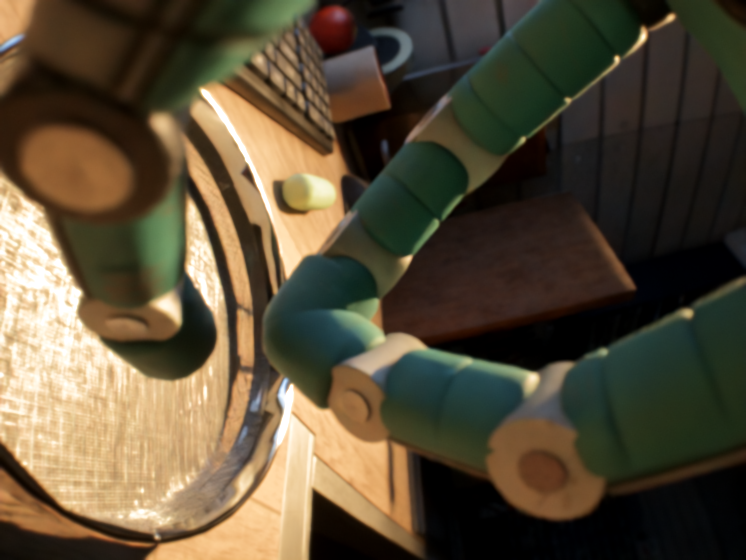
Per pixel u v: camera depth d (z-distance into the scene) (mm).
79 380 99
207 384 160
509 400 56
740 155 823
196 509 113
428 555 512
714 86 707
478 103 75
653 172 868
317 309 79
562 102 72
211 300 176
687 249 1046
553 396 53
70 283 102
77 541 82
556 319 1244
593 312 1007
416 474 527
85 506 87
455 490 1062
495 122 76
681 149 821
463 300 543
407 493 475
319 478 243
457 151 83
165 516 104
